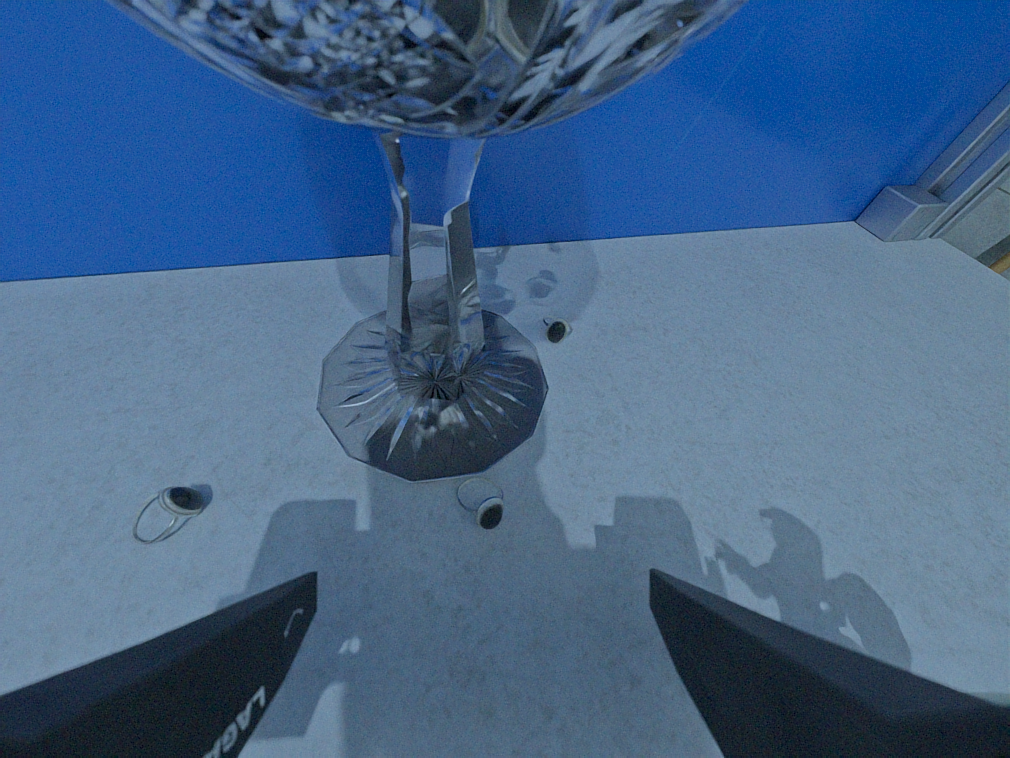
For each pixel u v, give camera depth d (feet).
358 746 0.377
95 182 0.616
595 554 0.514
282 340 0.677
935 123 1.026
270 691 0.257
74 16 0.483
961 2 0.793
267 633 0.254
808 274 1.013
